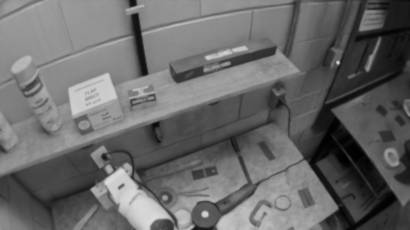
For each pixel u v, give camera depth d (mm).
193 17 768
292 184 1139
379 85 1878
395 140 1361
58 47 634
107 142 1008
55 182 1038
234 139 1331
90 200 1130
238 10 818
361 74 1542
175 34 787
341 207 1739
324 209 1095
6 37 520
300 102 1447
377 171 1916
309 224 1053
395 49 1547
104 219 1073
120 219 1078
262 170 1246
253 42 837
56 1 538
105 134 644
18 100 675
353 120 1474
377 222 1813
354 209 1712
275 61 836
